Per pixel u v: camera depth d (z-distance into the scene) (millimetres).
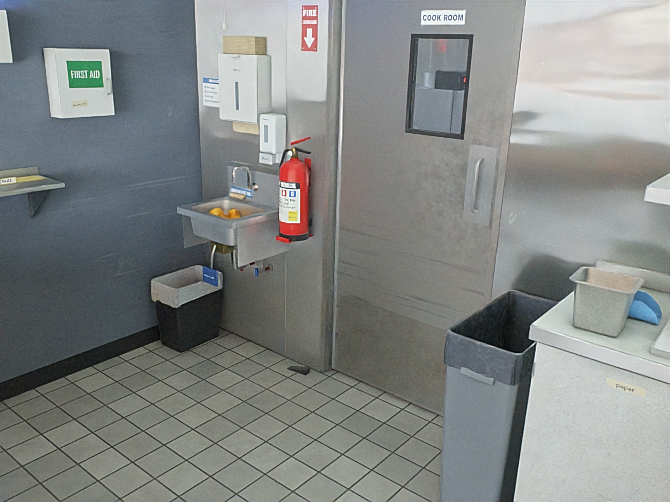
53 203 2911
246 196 3282
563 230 2274
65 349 3130
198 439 2691
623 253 2156
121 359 3352
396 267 2864
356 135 2839
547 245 2326
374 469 2534
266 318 3481
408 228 2770
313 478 2469
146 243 3370
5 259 2795
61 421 2788
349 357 3190
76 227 3029
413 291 2832
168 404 2946
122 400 2967
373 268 2954
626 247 2145
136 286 3382
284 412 2911
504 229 2424
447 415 2146
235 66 3030
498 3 2282
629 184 2092
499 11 2286
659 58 1950
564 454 1829
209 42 3266
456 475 2190
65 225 2983
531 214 2339
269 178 3139
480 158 2449
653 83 1977
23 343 2950
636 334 1751
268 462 2556
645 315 1819
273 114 2998
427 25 2485
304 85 2913
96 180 3057
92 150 3005
